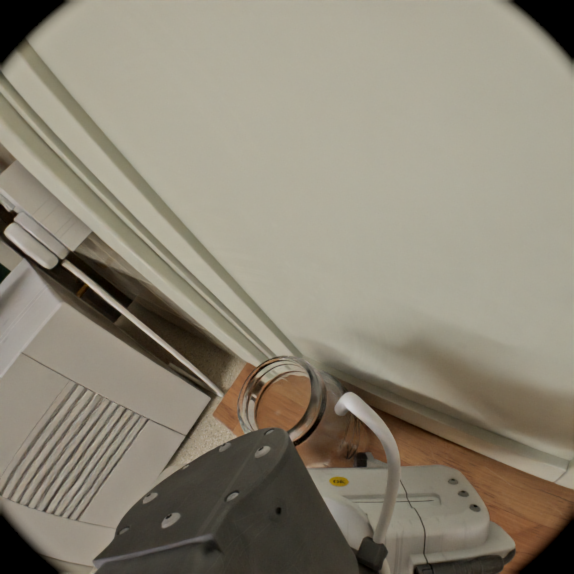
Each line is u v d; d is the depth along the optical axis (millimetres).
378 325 174
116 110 138
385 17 56
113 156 171
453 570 122
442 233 95
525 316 103
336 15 61
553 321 96
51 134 184
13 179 230
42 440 331
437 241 99
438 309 129
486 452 234
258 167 119
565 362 108
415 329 154
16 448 310
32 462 327
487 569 119
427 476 191
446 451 264
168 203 197
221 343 498
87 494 379
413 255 111
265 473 75
